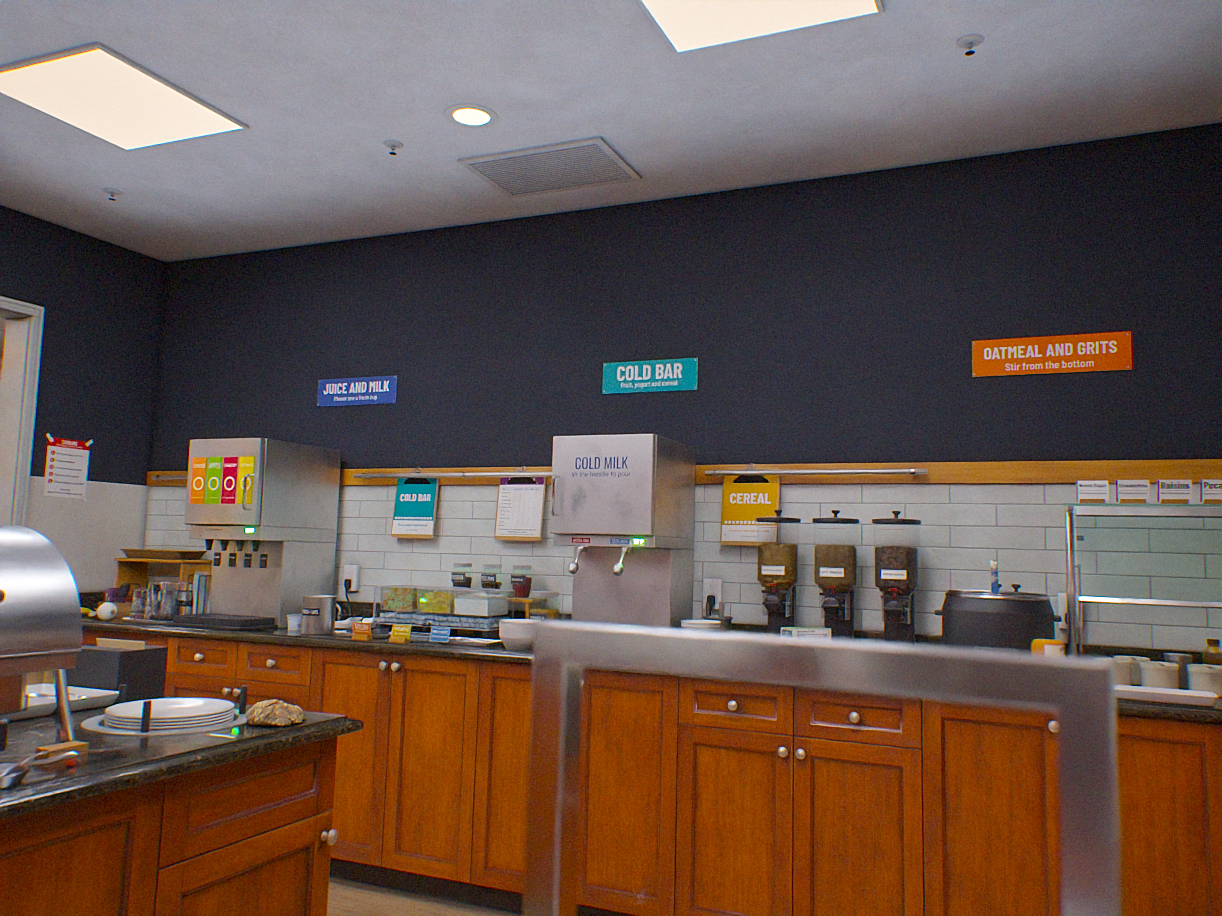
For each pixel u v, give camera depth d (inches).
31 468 178.06
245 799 72.07
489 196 161.42
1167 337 128.59
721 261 155.02
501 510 164.81
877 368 143.32
